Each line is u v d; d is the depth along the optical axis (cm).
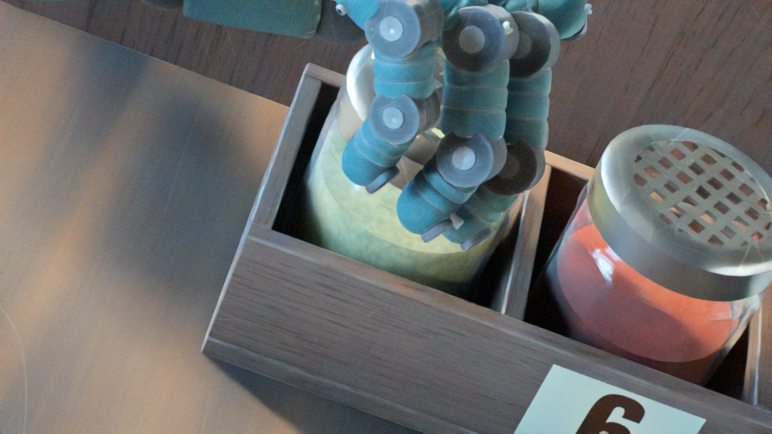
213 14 51.1
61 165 66.9
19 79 69.2
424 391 62.2
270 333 61.8
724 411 60.4
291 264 59.7
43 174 66.3
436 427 63.1
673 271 58.9
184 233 66.4
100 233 65.2
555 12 51.2
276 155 62.2
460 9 45.4
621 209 59.2
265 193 60.8
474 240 48.2
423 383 62.0
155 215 66.6
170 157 68.8
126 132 69.0
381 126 44.9
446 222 46.7
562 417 61.8
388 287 59.6
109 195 66.6
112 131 68.8
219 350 62.7
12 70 69.4
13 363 60.3
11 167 66.1
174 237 66.2
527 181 47.5
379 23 44.1
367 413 63.3
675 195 60.3
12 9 71.7
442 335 60.5
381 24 44.0
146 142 69.0
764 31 77.9
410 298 59.7
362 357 61.7
